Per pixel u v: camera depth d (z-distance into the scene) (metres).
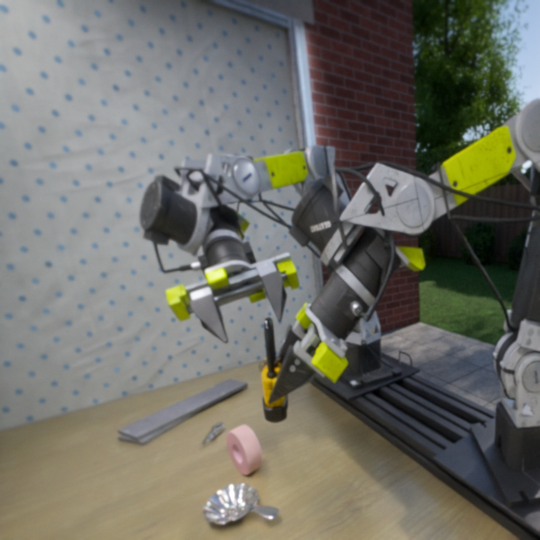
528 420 0.466
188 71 0.808
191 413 0.759
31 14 0.641
